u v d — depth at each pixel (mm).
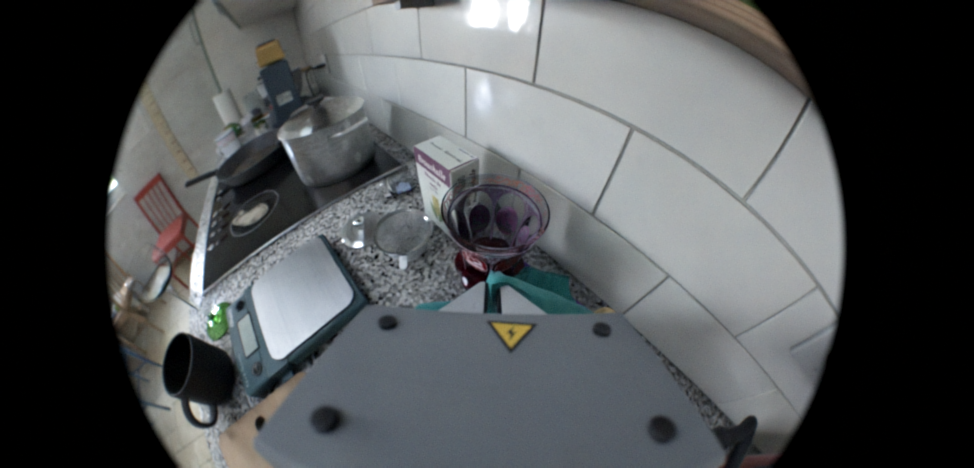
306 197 418
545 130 229
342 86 669
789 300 88
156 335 813
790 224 77
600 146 192
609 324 66
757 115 72
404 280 316
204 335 228
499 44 199
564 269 331
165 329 875
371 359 52
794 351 80
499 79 230
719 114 95
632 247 221
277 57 492
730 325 149
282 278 274
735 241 124
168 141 776
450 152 279
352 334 61
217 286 286
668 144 140
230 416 168
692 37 79
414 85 357
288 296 259
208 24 405
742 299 132
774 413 100
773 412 102
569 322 69
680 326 206
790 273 85
